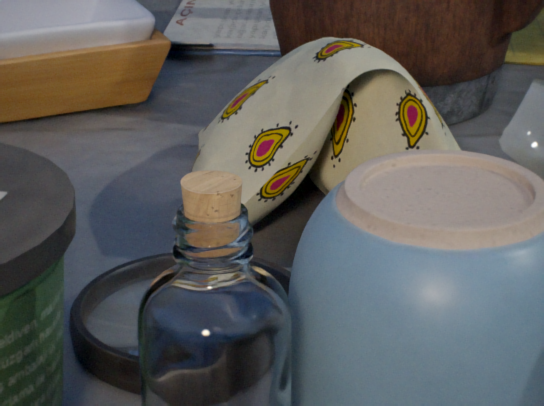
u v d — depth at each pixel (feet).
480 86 2.089
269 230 1.726
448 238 1.080
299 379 1.181
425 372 1.080
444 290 1.067
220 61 2.408
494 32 2.038
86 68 2.074
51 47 2.051
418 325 1.071
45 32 2.031
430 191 1.176
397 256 1.082
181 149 1.995
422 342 1.073
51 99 2.085
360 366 1.103
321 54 1.603
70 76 2.071
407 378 1.086
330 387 1.136
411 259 1.077
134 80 2.130
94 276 1.599
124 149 1.994
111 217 1.761
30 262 1.101
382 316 1.082
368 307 1.088
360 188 1.179
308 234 1.171
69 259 1.641
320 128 1.535
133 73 2.120
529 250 1.089
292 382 1.204
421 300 1.069
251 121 1.628
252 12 2.681
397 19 1.961
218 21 2.617
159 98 2.215
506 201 1.157
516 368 1.087
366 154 1.592
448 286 1.067
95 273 1.606
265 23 2.604
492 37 2.041
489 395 1.089
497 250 1.078
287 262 1.638
